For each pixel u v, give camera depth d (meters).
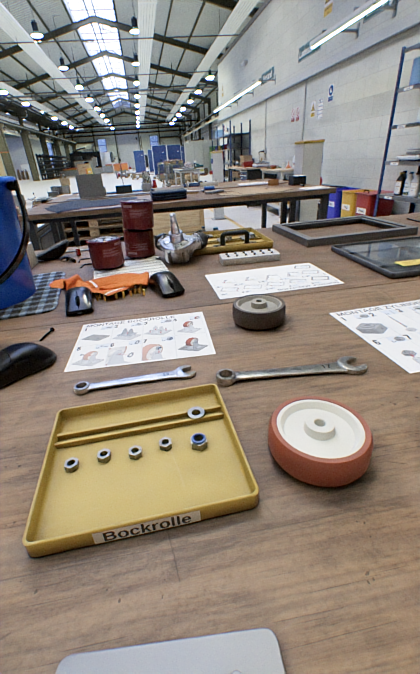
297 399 0.375
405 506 0.294
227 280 0.852
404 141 4.057
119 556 0.273
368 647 0.213
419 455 0.341
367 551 0.264
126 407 0.427
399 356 0.499
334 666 0.207
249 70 8.891
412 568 0.251
